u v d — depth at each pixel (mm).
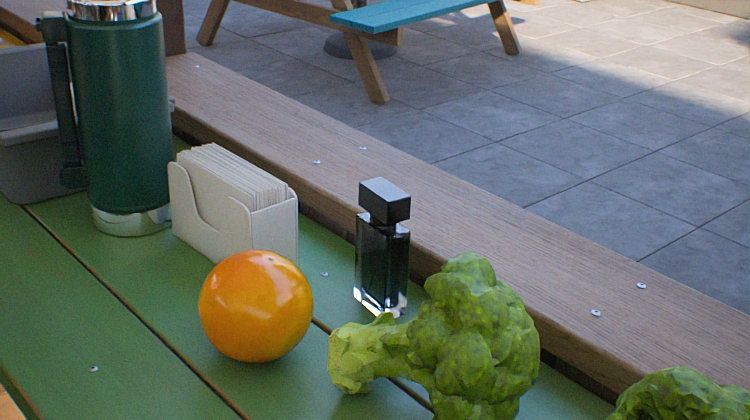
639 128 3989
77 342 771
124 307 825
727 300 2655
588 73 4736
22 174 981
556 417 707
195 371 746
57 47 862
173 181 919
